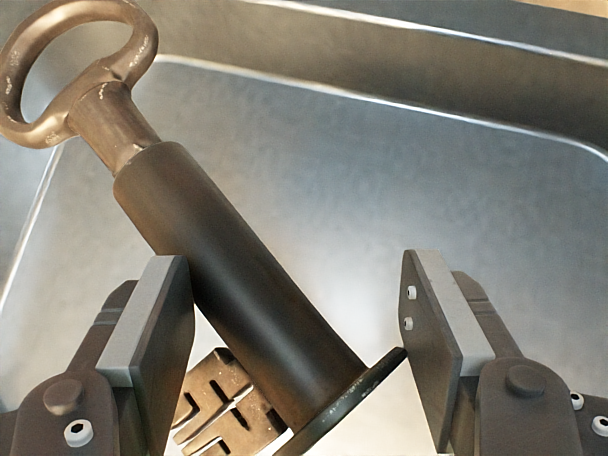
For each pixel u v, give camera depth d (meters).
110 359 0.075
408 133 0.234
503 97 0.219
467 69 0.213
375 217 0.226
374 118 0.237
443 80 0.221
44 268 0.235
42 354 0.225
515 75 0.208
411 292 0.098
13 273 0.235
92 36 0.238
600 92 0.203
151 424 0.079
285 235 0.228
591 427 0.067
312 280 0.222
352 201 0.229
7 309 0.232
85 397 0.067
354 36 0.215
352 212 0.228
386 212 0.227
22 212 0.236
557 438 0.060
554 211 0.220
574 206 0.220
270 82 0.246
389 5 0.206
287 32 0.223
